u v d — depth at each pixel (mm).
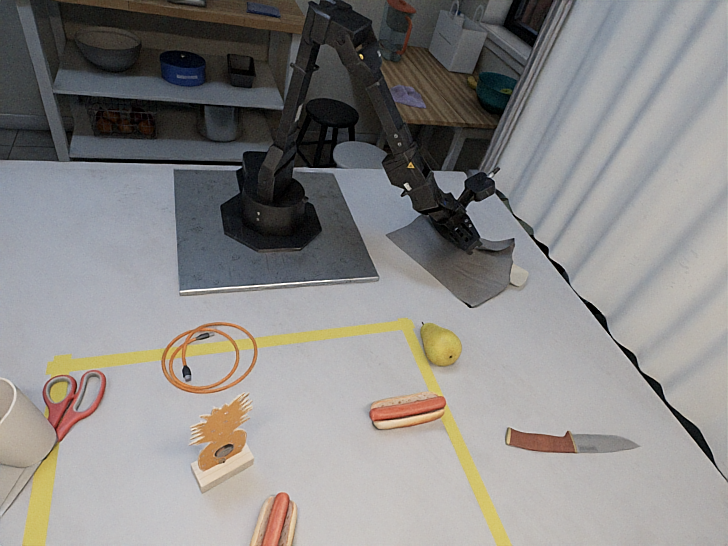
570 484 713
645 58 889
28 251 790
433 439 713
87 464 577
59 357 667
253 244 902
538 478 707
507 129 1239
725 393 802
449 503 648
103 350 692
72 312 726
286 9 2050
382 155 2224
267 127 2615
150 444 611
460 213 884
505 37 2416
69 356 672
